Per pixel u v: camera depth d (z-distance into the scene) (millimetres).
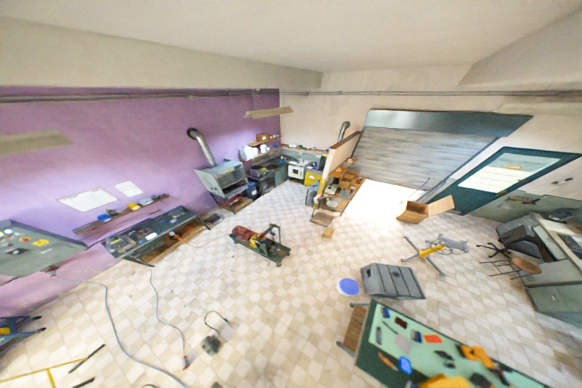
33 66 833
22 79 828
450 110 2575
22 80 829
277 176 4649
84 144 1741
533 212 2908
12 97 1292
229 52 1407
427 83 2474
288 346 1894
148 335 1987
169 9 665
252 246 2647
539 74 661
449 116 2485
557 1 625
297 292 2400
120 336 1981
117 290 2440
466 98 2397
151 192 2568
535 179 2709
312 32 939
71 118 1586
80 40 900
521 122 2186
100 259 2475
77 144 1702
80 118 1630
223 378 1686
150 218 2746
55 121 1522
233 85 1748
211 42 1116
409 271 2162
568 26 674
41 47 824
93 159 1855
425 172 3405
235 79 1731
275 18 754
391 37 1038
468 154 2825
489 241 3184
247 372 1721
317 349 1870
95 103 1657
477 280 2535
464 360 1311
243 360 1798
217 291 2419
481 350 1222
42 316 2162
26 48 796
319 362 1781
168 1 606
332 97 3255
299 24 824
